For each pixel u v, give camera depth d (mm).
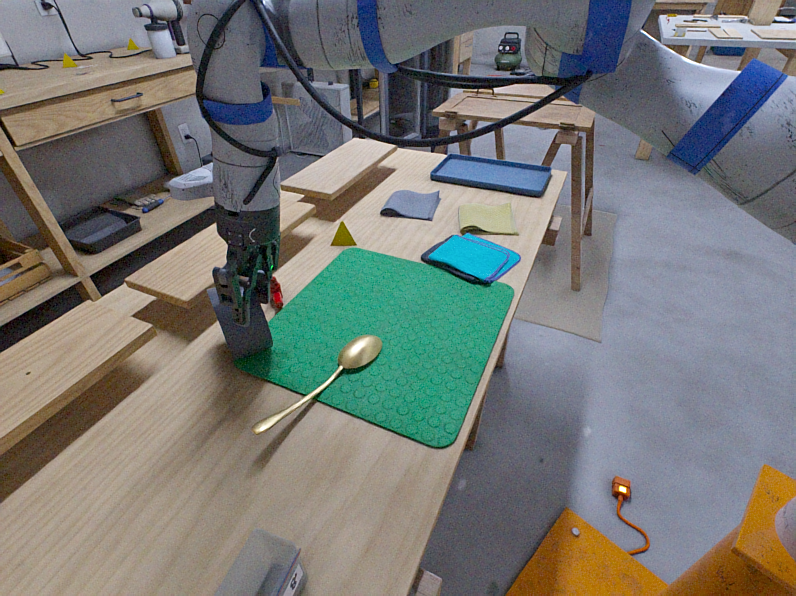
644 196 2687
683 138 324
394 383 588
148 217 2142
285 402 571
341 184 969
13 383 518
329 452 510
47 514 460
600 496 1193
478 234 912
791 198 295
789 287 1920
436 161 1254
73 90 1521
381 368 610
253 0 362
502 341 653
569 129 1501
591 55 326
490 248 845
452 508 1177
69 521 453
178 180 459
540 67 368
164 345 663
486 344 644
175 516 455
